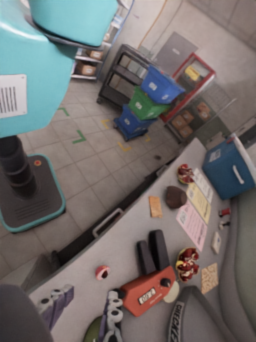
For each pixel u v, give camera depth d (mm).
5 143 325
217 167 700
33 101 233
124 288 211
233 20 1524
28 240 760
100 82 2620
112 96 2122
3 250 614
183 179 525
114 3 136
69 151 1344
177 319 202
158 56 2961
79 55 1762
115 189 1406
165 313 218
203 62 2031
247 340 258
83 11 125
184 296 245
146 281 223
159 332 192
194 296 276
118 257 264
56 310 76
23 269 408
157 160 2145
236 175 627
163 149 2463
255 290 305
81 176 1272
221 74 2161
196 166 759
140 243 280
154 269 256
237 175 596
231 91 2180
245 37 1562
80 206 1113
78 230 996
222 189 718
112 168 1539
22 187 574
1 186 661
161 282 228
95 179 1339
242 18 1435
